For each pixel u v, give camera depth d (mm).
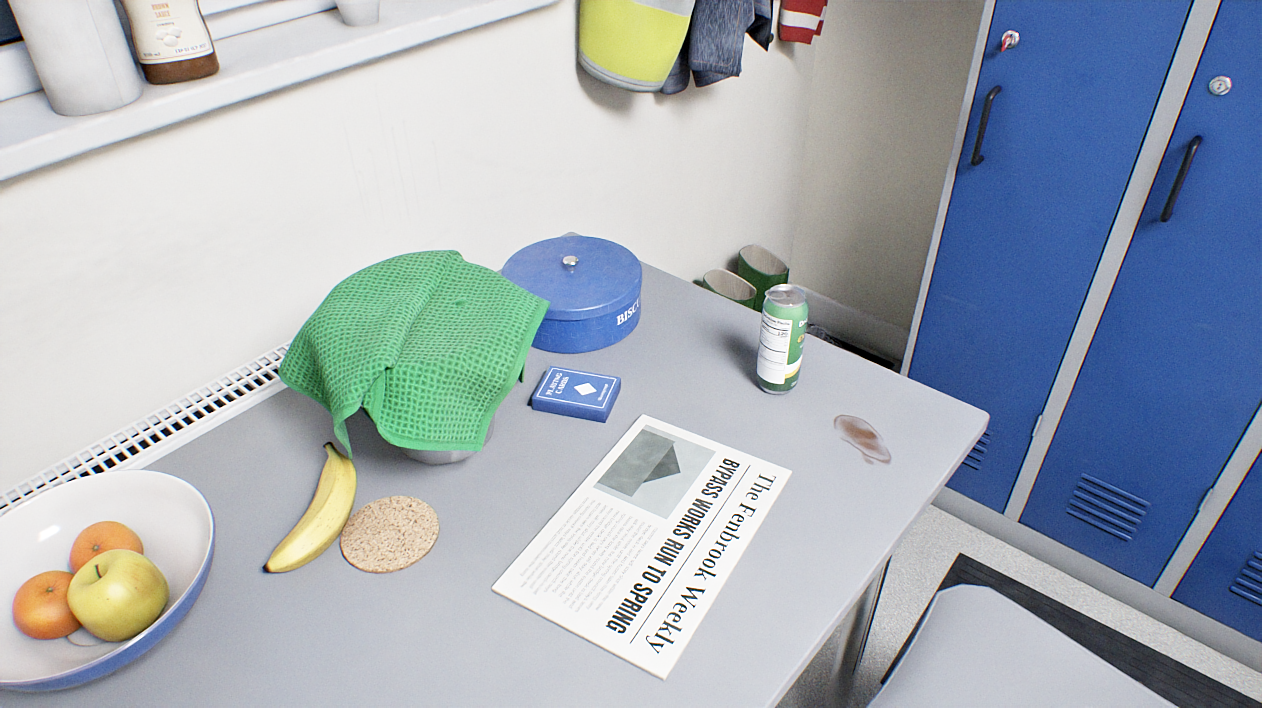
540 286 1094
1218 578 1471
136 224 956
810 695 1492
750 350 1101
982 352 1581
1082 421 1509
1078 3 1196
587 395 1002
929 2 1776
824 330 2375
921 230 2051
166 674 731
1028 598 1645
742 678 727
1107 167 1277
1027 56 1278
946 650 1047
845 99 2018
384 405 808
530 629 768
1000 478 1690
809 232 2279
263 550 843
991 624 1063
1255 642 1479
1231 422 1330
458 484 915
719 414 1002
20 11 795
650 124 1628
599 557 826
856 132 2041
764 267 2039
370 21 1089
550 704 709
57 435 979
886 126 1981
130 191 936
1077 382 1480
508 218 1430
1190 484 1426
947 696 1002
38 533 794
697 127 1755
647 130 1628
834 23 1943
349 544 841
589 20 1316
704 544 838
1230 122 1139
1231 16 1080
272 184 1070
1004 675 1015
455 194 1317
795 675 740
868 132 2020
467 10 1153
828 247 2261
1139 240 1296
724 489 897
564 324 1068
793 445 958
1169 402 1384
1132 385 1414
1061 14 1218
